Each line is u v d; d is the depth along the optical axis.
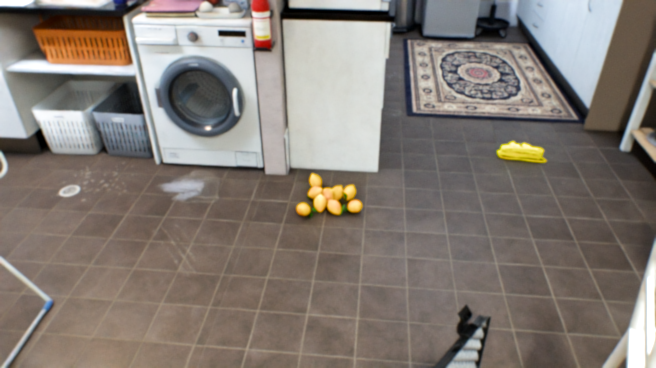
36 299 2.090
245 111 2.724
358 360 1.842
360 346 1.893
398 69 4.253
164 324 1.981
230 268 2.244
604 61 3.083
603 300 2.087
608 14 3.063
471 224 2.506
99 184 2.803
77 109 3.358
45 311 2.020
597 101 3.225
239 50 2.537
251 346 1.893
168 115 2.733
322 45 2.527
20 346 1.876
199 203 2.653
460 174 2.888
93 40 2.676
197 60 2.550
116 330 1.956
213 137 2.835
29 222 2.519
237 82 2.644
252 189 2.762
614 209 2.610
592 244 2.380
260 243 2.386
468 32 4.842
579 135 3.279
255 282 2.172
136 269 2.239
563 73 3.755
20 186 2.787
